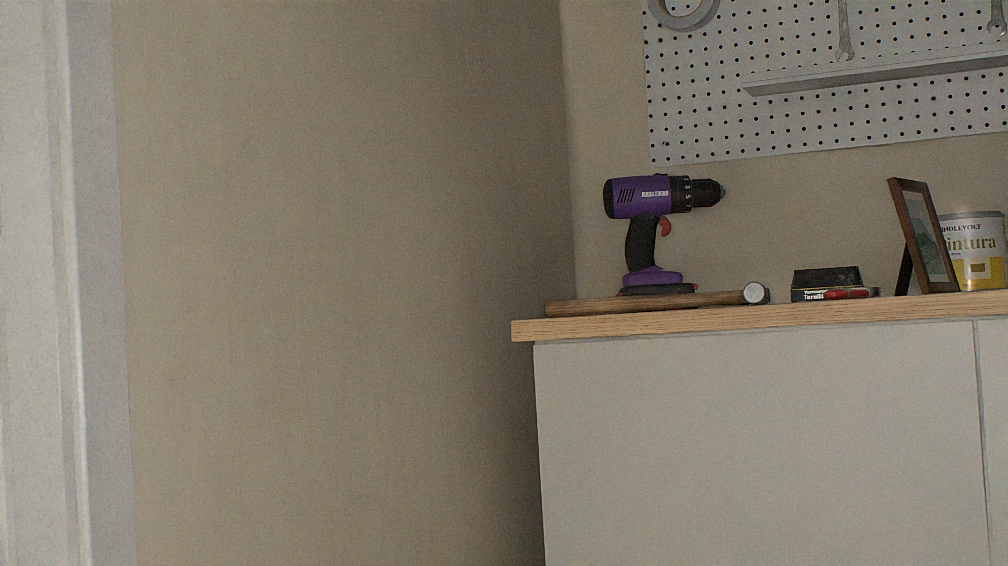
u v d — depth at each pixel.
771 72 2.049
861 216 2.111
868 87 2.090
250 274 1.292
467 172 1.840
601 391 1.767
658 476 1.737
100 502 1.042
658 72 2.216
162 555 1.129
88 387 1.038
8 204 1.044
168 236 1.169
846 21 2.083
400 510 1.568
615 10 2.266
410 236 1.648
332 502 1.414
